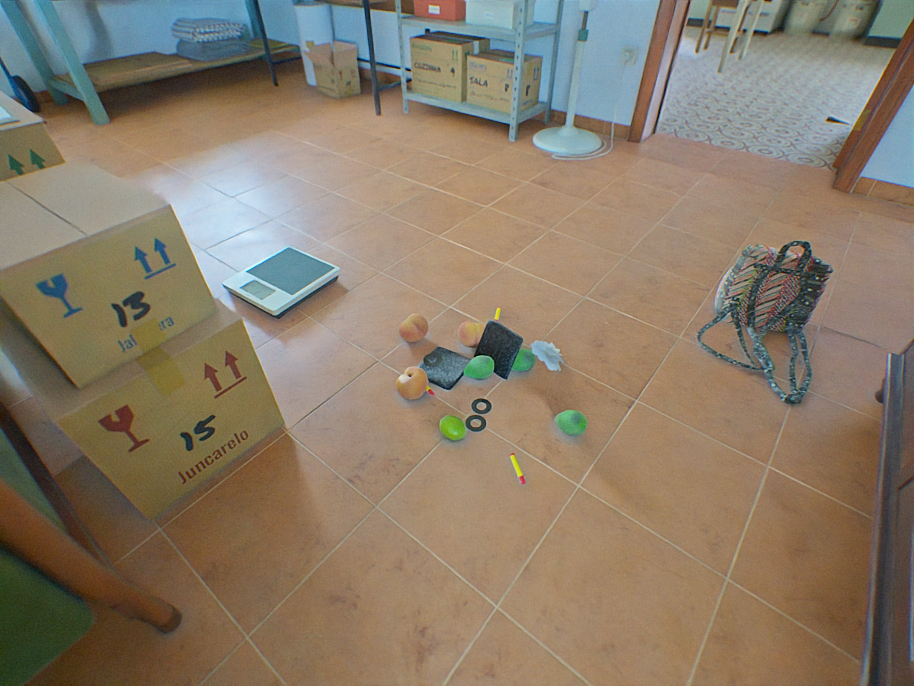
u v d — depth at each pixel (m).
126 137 2.795
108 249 0.784
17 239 0.746
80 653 0.851
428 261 1.793
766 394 1.296
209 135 2.813
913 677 0.650
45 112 3.151
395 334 1.486
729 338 1.465
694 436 1.194
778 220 2.015
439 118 3.021
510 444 1.179
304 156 2.566
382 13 3.315
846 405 1.265
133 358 0.894
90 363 0.835
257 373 1.084
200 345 0.941
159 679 0.821
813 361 1.388
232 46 3.536
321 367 1.380
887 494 0.943
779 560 0.966
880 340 1.454
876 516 0.913
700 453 1.156
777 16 4.829
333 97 3.372
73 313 0.781
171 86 3.604
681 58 4.193
